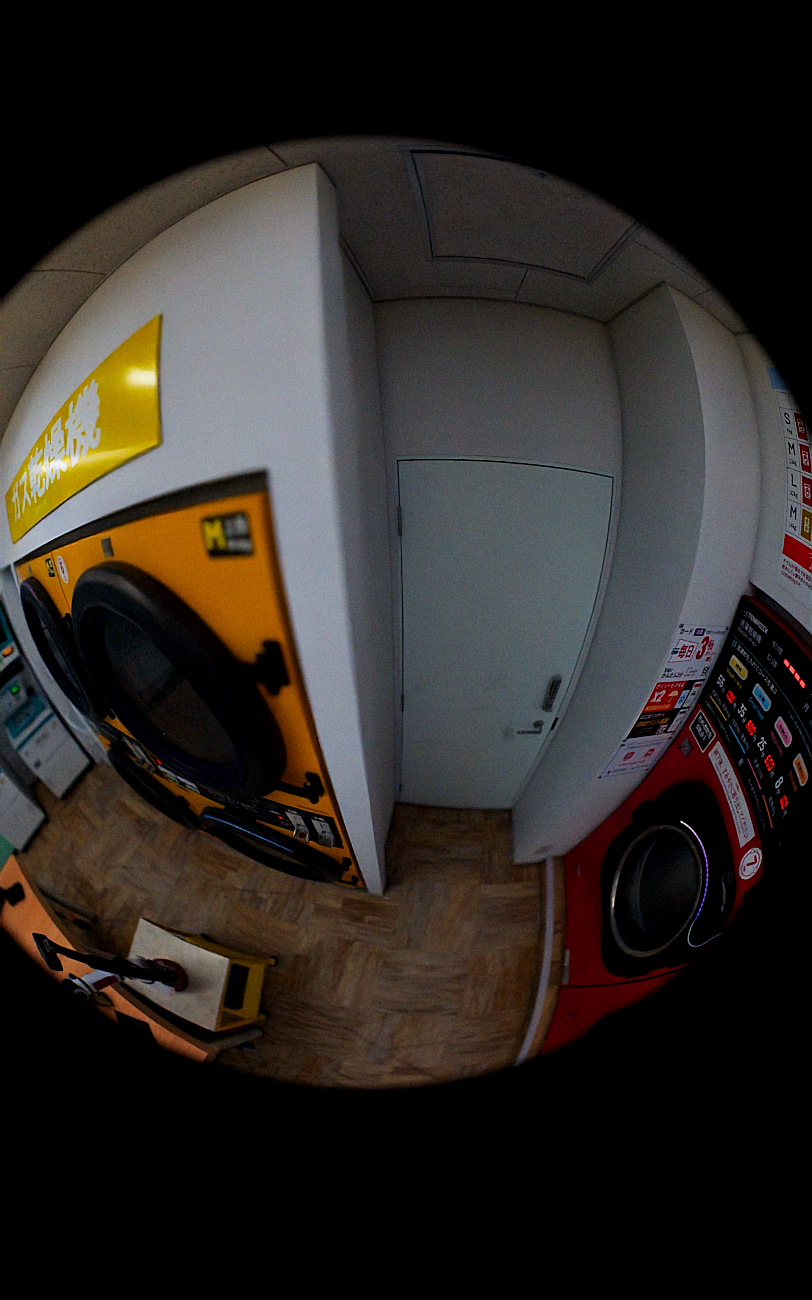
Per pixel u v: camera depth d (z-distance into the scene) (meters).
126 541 0.417
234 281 0.184
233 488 0.413
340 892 1.194
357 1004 0.501
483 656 1.112
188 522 0.367
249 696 0.456
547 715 1.166
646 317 0.219
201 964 0.403
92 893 0.723
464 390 0.711
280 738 0.521
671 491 0.438
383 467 0.843
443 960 0.732
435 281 0.469
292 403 0.264
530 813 1.239
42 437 0.346
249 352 0.239
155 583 0.419
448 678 1.197
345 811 0.627
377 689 0.901
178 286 0.182
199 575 0.405
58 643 0.640
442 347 0.655
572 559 0.858
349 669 0.406
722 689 0.389
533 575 0.923
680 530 0.429
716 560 0.355
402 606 1.115
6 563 0.767
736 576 0.335
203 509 0.352
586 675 0.976
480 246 0.266
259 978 0.544
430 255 0.341
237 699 0.439
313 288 0.188
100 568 0.410
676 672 0.505
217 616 0.432
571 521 0.804
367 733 0.513
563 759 1.041
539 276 0.321
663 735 0.597
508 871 1.171
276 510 0.326
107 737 1.061
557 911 0.773
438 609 1.071
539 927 0.763
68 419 0.312
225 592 0.406
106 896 0.766
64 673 0.952
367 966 0.744
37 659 1.356
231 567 0.383
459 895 1.103
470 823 1.541
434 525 0.939
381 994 0.563
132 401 0.282
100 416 0.300
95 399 0.285
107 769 1.813
